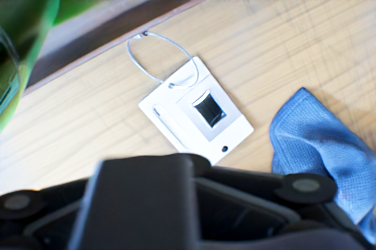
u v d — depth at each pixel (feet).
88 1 1.040
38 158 1.278
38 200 0.376
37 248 0.312
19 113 1.197
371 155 1.252
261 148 1.323
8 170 1.292
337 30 1.147
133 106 1.217
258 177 0.394
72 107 1.202
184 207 0.190
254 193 0.382
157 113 1.178
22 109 1.192
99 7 1.051
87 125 1.235
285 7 1.105
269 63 1.183
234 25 1.121
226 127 1.243
